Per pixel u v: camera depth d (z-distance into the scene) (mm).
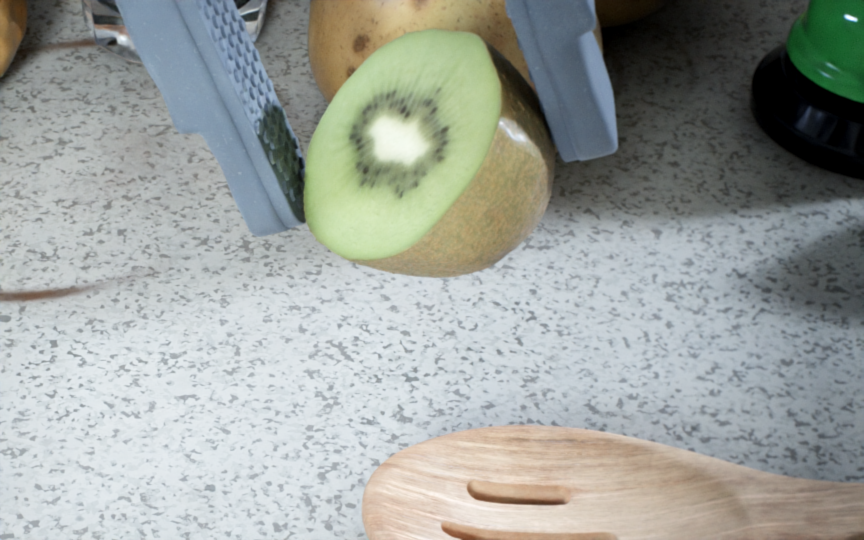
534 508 504
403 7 579
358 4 588
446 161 462
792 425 542
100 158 634
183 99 468
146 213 613
